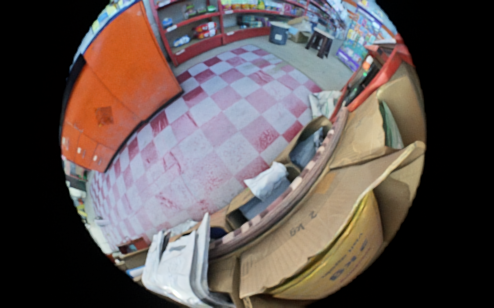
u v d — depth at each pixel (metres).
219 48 1.210
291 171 0.273
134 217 0.371
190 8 0.542
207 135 0.687
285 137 0.681
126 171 0.536
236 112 0.757
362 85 0.346
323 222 0.062
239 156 0.634
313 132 0.417
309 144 0.330
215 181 0.572
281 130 0.702
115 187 0.438
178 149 0.645
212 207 0.507
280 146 0.657
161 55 0.458
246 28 1.193
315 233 0.056
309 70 1.028
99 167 0.359
